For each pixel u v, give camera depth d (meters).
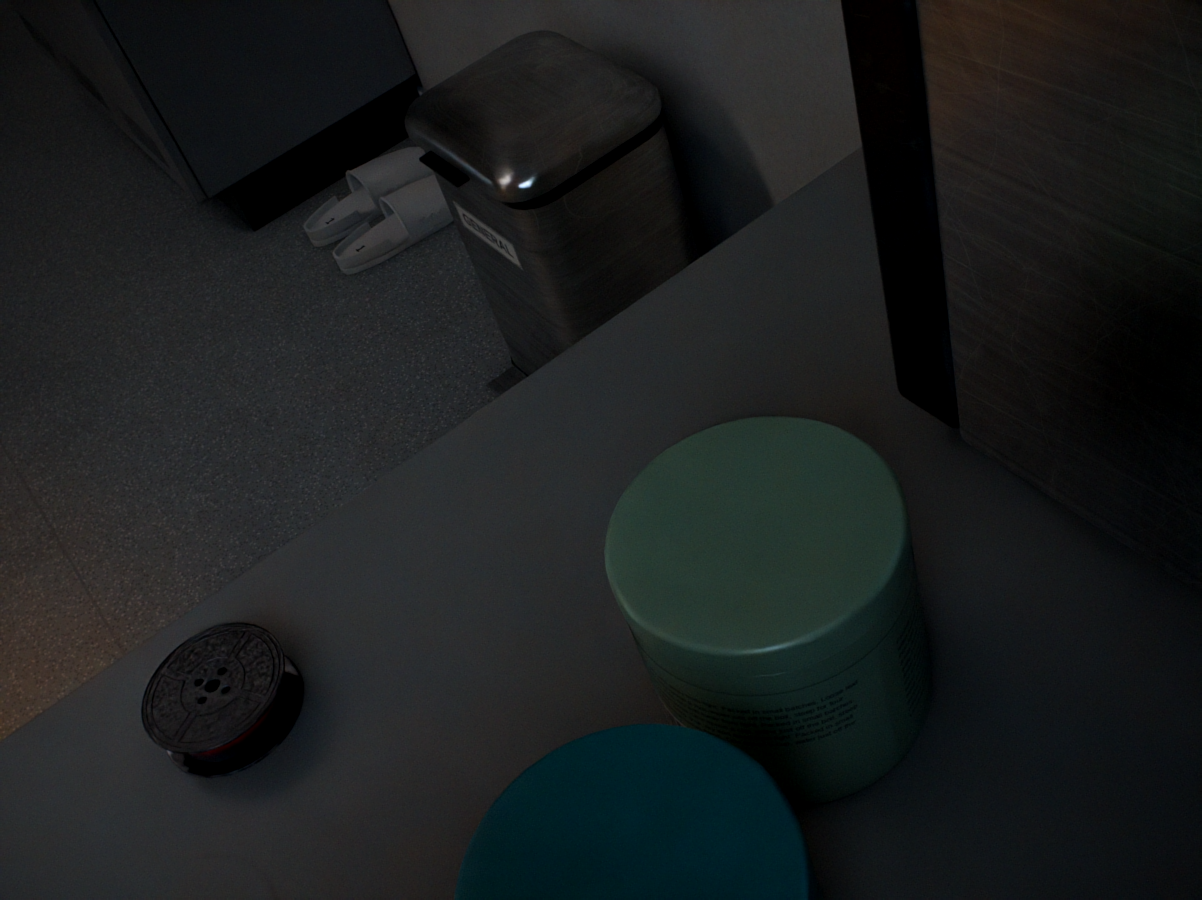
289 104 2.324
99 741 0.504
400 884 0.433
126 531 1.955
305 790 0.466
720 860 0.319
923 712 0.420
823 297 0.569
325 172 2.428
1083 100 0.329
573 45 1.656
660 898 0.316
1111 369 0.383
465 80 1.653
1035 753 0.409
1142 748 0.402
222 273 2.342
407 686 0.485
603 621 0.483
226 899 0.445
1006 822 0.397
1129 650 0.424
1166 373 0.365
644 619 0.371
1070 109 0.334
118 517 1.980
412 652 0.495
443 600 0.508
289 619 0.521
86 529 1.980
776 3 1.386
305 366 2.110
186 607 1.822
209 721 0.474
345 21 2.309
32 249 2.557
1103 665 0.423
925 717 0.423
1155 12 0.295
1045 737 0.412
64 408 2.193
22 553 1.979
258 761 0.479
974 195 0.387
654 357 0.570
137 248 2.466
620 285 1.648
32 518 2.027
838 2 1.300
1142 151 0.323
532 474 0.541
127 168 2.676
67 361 2.280
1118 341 0.373
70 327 2.347
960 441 0.498
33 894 0.465
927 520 0.478
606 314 1.659
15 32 3.265
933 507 0.481
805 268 0.584
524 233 1.560
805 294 0.573
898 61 0.381
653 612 0.372
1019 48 0.336
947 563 0.463
